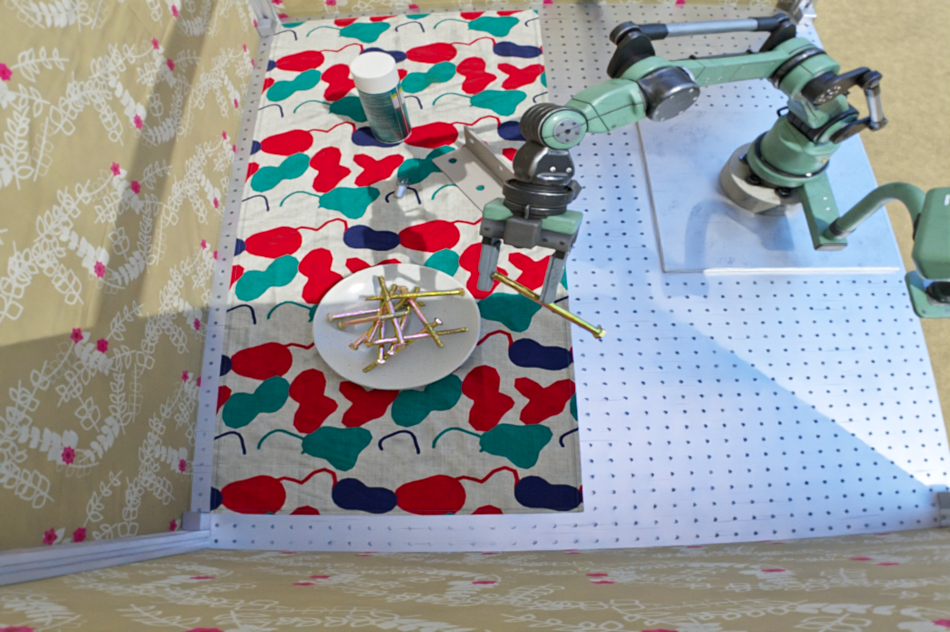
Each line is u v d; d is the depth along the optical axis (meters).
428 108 1.026
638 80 0.482
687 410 0.842
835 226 0.778
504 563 0.658
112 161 0.662
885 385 0.841
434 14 1.105
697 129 0.981
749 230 0.916
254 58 1.085
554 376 0.864
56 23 0.543
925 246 0.450
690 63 0.509
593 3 1.104
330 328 0.876
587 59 1.054
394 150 0.999
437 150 0.996
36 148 0.534
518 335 0.886
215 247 0.943
